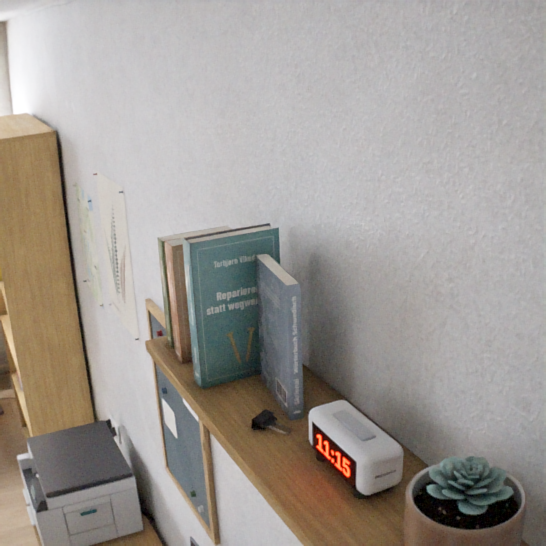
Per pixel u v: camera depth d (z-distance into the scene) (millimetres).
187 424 1845
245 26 1135
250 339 1113
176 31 1428
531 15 601
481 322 753
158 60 1563
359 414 887
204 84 1340
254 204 1232
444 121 746
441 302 812
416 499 682
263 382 1113
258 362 1132
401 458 818
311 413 902
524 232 671
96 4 2002
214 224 1424
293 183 1087
